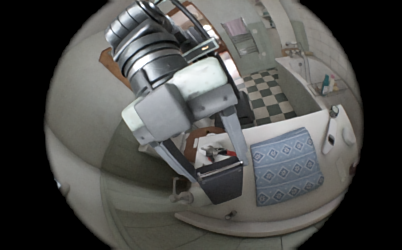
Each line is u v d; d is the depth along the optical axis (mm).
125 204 171
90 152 384
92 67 385
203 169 133
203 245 76
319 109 344
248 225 133
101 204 88
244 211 188
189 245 72
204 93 78
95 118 480
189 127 64
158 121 61
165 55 61
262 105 1253
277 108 1085
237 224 151
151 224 124
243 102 1130
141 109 57
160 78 64
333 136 101
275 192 165
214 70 67
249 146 311
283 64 709
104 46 427
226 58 3111
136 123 83
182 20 2436
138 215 143
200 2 617
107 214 58
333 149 100
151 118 60
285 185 162
